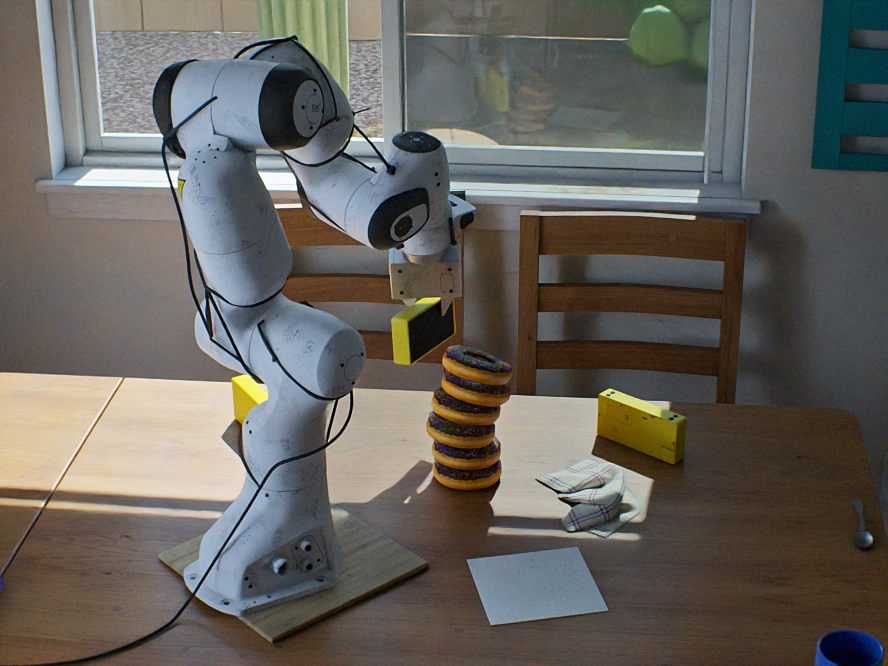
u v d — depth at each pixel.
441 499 2.386
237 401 2.590
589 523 2.304
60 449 2.531
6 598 2.152
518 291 3.035
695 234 2.873
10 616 2.114
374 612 2.125
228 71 1.891
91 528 2.317
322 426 2.109
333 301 3.001
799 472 2.442
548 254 2.918
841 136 2.834
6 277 3.147
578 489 2.392
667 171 2.985
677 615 2.109
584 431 2.570
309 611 2.112
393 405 2.658
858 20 2.721
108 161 3.102
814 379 3.042
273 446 2.091
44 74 2.967
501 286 3.035
